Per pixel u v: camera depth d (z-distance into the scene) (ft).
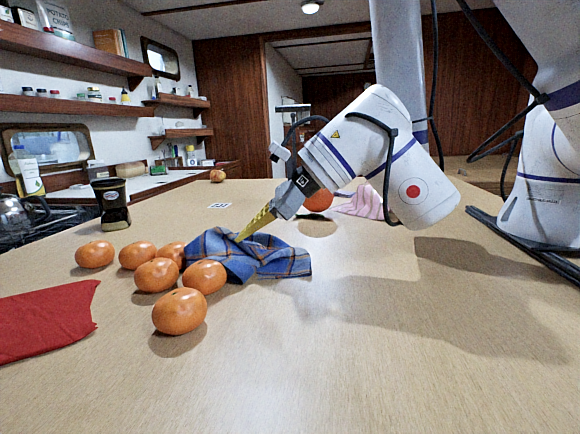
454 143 9.206
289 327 1.285
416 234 2.296
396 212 1.644
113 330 1.318
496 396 0.921
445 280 1.610
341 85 17.407
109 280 1.780
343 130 1.525
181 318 1.202
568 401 0.895
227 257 1.743
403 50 1.736
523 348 1.109
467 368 1.031
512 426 0.829
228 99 10.102
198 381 1.027
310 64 14.297
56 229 4.275
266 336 1.236
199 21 8.155
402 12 1.689
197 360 1.122
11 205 3.446
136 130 7.297
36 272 1.933
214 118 10.375
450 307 1.374
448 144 9.245
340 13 8.037
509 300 1.407
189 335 1.263
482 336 1.180
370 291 1.536
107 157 6.432
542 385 0.952
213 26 8.588
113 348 1.206
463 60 8.559
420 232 2.334
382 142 1.497
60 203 4.215
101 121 6.265
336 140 1.529
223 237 1.856
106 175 5.861
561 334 1.172
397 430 0.833
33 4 4.896
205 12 7.564
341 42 10.805
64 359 1.158
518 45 8.226
